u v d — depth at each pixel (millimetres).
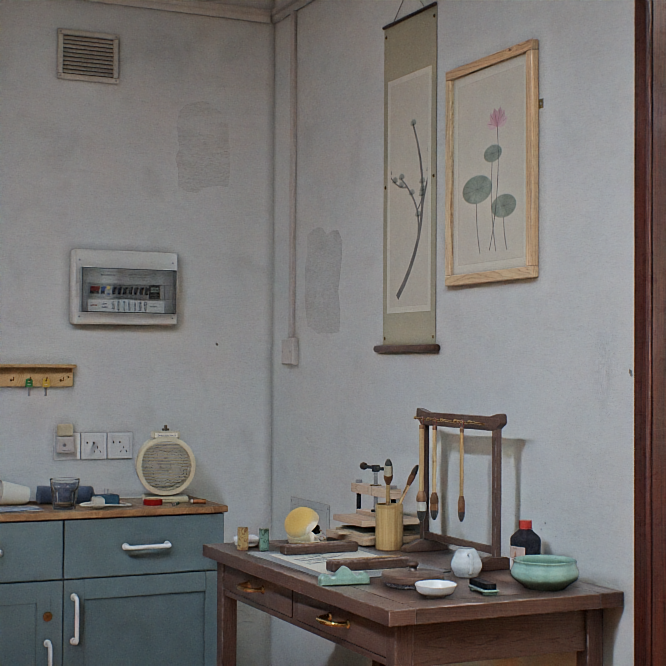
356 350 4004
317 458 4240
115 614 3985
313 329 4282
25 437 4224
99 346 4331
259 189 4579
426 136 3634
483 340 3362
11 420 4206
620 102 2879
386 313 3828
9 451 4202
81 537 3939
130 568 4001
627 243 2849
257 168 4578
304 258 4355
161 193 4430
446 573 3064
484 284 3362
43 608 3888
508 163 3251
